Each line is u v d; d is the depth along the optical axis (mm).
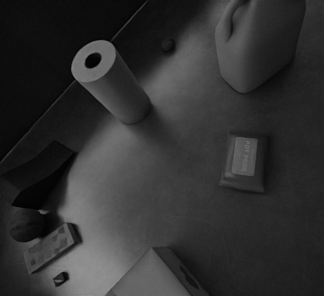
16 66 709
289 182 559
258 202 564
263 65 583
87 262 638
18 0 624
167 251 542
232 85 664
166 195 635
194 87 720
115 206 667
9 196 662
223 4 794
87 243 656
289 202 545
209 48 752
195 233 582
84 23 782
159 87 758
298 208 536
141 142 711
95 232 659
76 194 718
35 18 674
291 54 623
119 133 745
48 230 705
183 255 574
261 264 521
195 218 594
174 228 601
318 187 538
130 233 629
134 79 641
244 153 568
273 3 472
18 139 848
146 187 659
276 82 649
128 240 625
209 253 558
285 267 507
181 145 670
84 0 741
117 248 626
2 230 753
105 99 611
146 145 703
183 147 666
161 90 752
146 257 472
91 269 628
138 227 629
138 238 619
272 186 566
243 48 515
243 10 485
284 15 496
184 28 809
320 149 562
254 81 623
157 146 691
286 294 491
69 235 655
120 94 607
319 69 626
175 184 638
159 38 827
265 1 464
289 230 527
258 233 543
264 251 528
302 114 601
